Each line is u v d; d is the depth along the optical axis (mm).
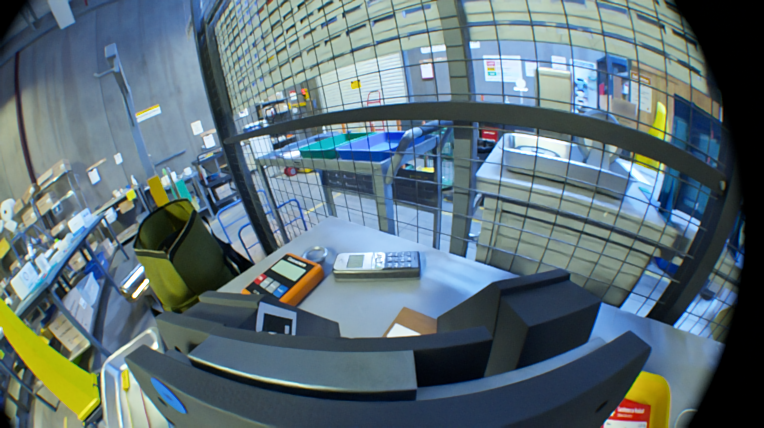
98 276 1428
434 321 251
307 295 335
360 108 372
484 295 55
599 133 135
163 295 371
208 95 824
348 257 362
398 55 3355
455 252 437
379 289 322
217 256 491
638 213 161
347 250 419
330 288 341
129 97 520
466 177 345
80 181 2172
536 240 389
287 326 70
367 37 356
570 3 93
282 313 68
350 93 4570
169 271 353
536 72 177
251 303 56
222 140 953
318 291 339
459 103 255
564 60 1579
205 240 475
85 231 1210
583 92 1610
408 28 296
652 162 523
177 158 3807
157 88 2942
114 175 2791
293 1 390
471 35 238
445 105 270
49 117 1133
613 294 256
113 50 228
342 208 2386
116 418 111
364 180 1248
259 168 1091
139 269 1293
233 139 859
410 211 2082
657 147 70
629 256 211
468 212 374
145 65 2513
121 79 379
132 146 2953
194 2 538
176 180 2357
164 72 2908
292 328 73
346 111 397
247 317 51
